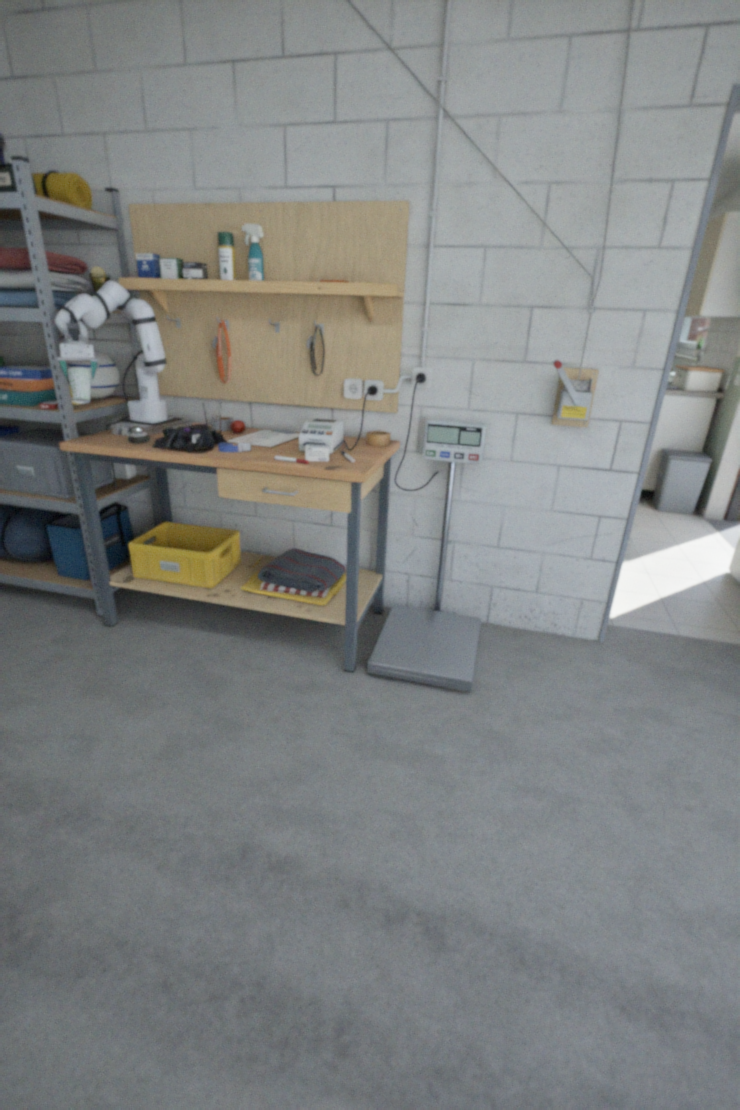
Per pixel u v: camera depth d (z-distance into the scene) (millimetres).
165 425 2360
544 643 2461
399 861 1443
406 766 1752
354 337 2242
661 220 1853
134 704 1982
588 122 1804
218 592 2343
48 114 2238
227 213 2186
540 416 2192
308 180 2084
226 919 1289
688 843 1525
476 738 1881
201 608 2644
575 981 1193
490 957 1232
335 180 2060
